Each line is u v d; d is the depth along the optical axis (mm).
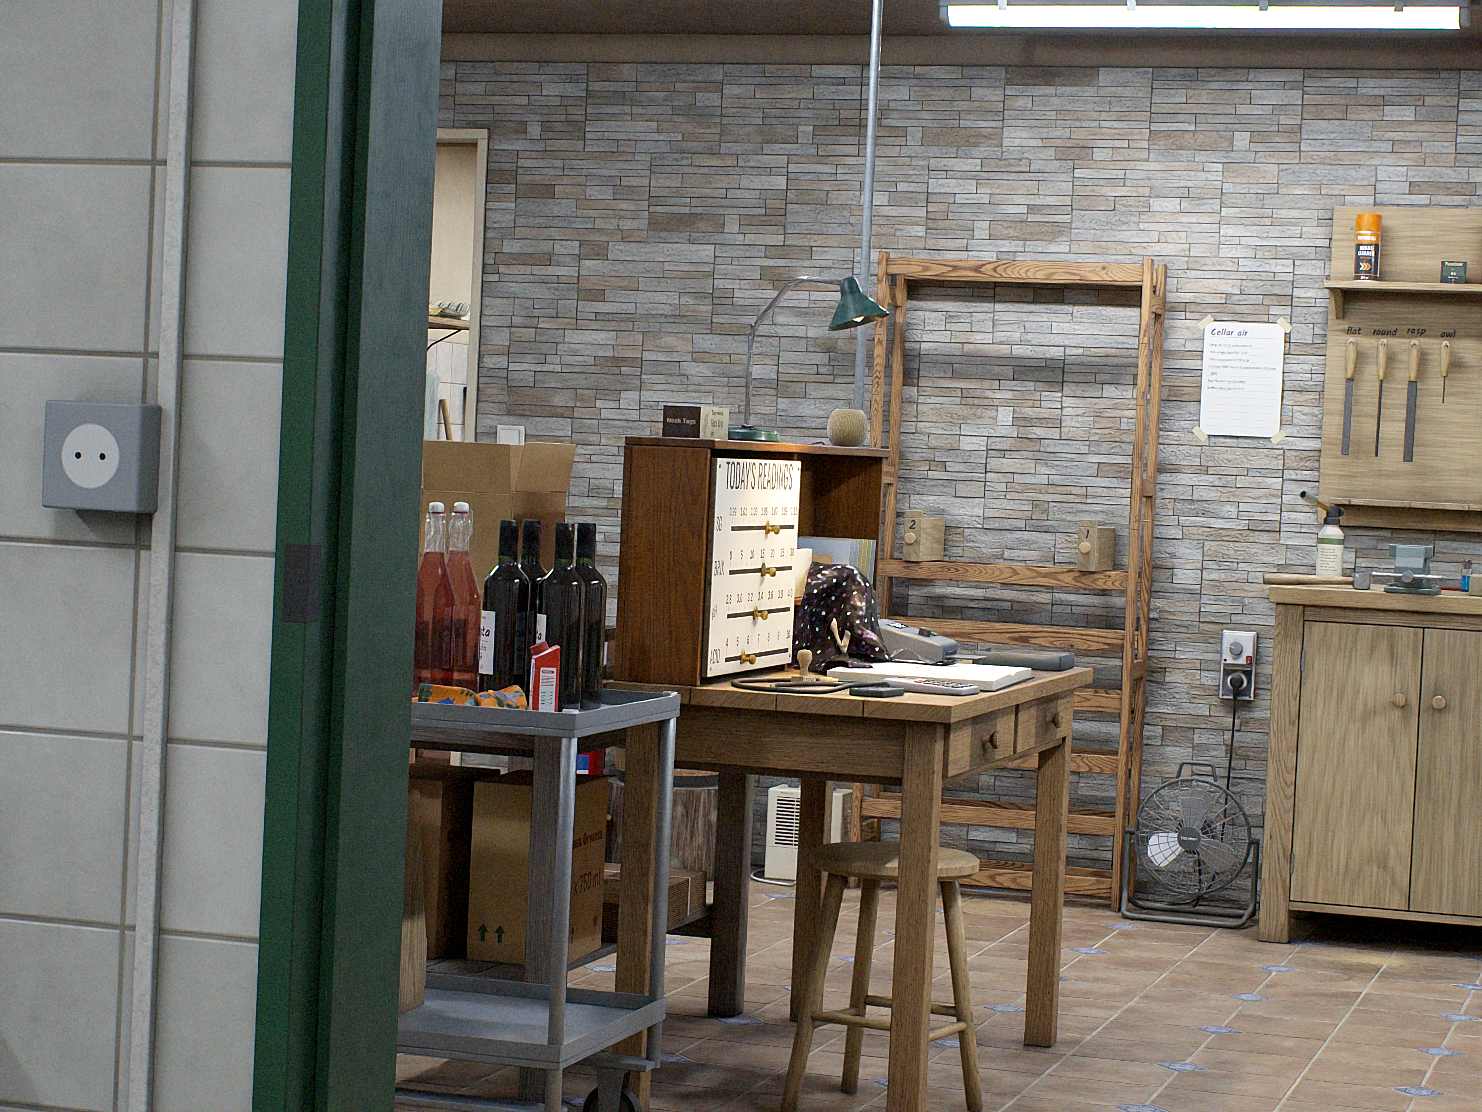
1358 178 8321
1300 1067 6211
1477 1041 6594
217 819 2479
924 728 5242
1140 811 8228
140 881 2486
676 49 8879
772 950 7364
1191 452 8462
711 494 5352
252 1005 2472
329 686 2492
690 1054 6050
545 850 5458
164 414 2473
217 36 2467
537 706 4864
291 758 2450
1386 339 8232
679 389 8893
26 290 2521
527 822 5641
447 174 11628
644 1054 5414
